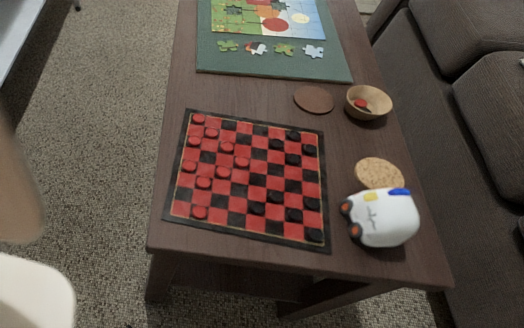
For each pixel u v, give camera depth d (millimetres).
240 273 785
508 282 669
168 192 527
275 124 604
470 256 754
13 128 1197
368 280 478
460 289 768
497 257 697
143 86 1319
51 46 1439
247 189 532
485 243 725
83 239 981
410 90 1010
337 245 487
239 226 498
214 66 675
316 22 754
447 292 800
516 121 687
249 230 495
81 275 926
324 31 741
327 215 510
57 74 1348
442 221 838
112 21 1539
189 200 520
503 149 703
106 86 1316
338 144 585
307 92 644
